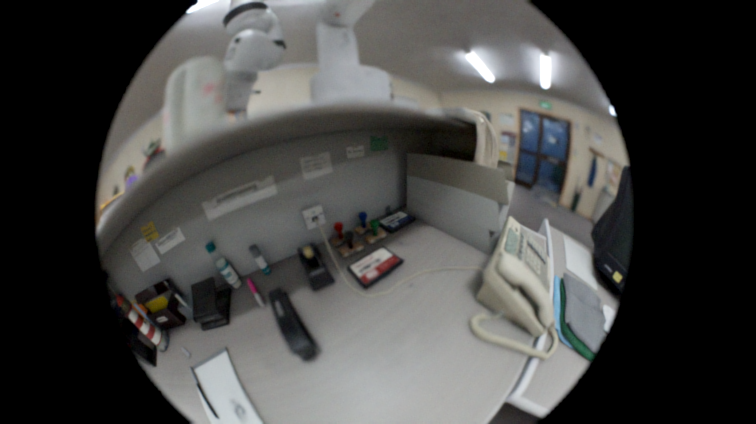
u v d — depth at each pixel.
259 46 0.100
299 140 0.329
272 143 0.274
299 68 1.607
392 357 0.177
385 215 0.595
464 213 0.371
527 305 0.131
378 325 0.236
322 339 0.214
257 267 0.370
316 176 0.391
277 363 0.157
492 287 0.188
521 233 0.258
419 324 0.224
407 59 1.743
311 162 0.368
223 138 0.078
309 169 0.372
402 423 0.067
